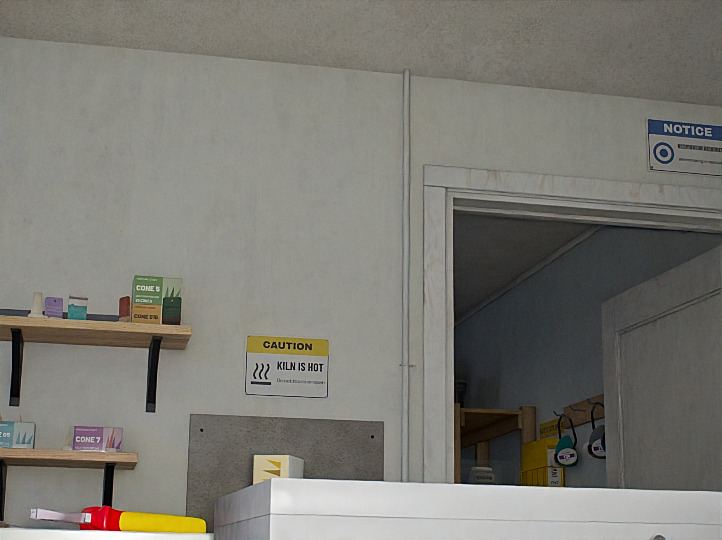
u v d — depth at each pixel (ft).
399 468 10.503
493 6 10.746
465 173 11.209
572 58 11.325
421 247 11.002
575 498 3.101
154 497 10.023
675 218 11.711
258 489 3.059
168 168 10.681
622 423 14.482
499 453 20.117
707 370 12.699
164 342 10.005
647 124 11.756
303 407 10.450
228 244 10.639
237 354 10.436
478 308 21.524
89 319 10.017
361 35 10.922
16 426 9.560
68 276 10.287
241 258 10.634
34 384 10.028
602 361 16.302
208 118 10.862
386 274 10.876
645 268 15.200
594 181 11.465
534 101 11.573
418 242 11.007
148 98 10.788
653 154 11.695
